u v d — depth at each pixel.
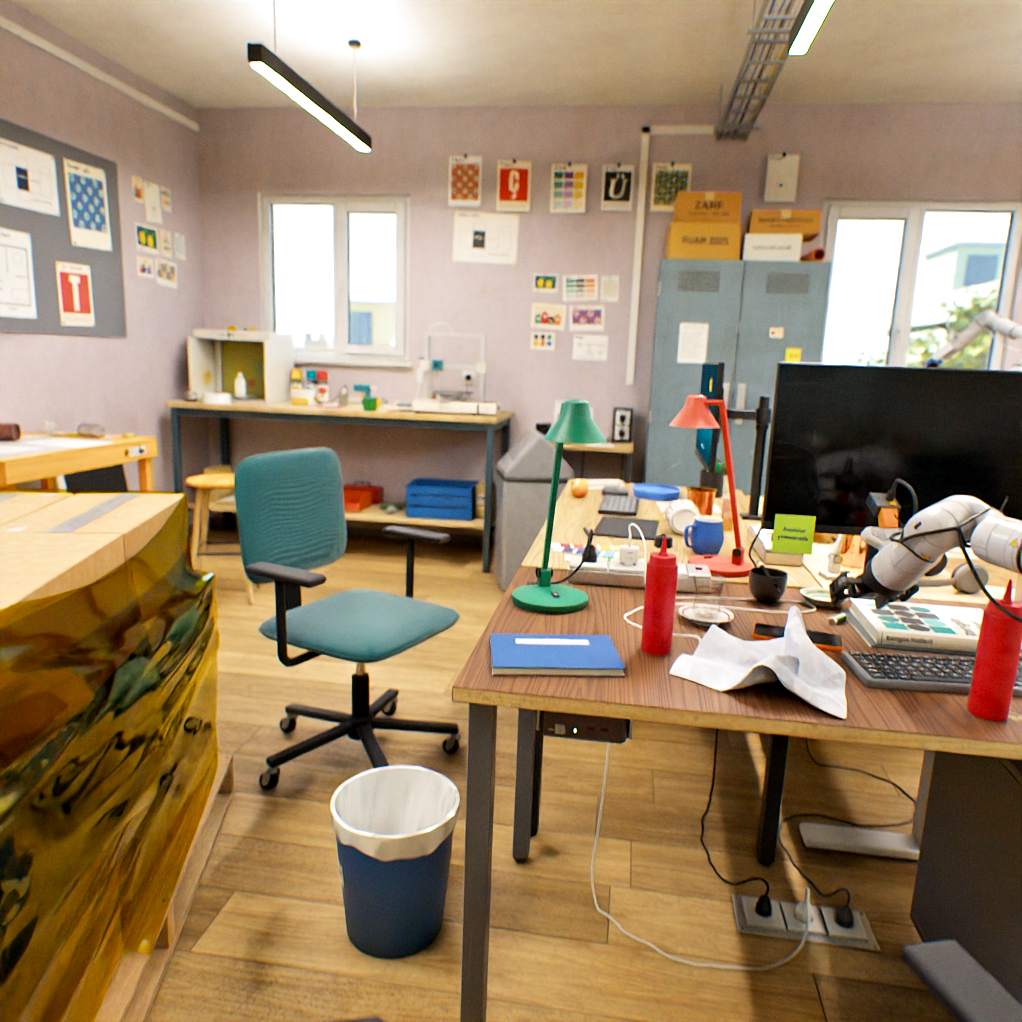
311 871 1.853
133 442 3.464
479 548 5.049
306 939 1.638
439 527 5.132
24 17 3.493
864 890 1.862
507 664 1.217
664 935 1.690
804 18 2.289
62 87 3.745
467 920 1.269
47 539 1.429
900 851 1.969
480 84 4.235
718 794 2.255
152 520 1.671
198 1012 1.448
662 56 3.753
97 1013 1.298
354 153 4.761
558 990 1.531
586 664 1.230
